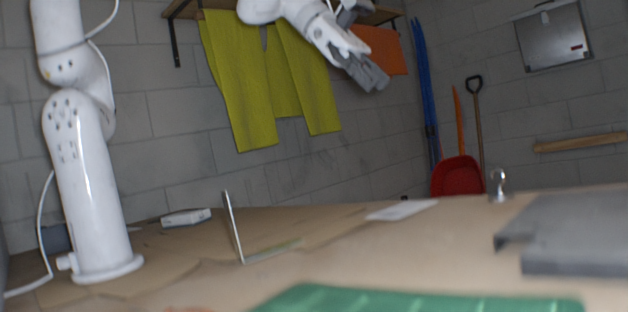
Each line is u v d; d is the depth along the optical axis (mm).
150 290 445
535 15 2004
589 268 236
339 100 2226
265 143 1448
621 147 1994
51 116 517
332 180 2098
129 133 1370
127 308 390
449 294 280
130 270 555
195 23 1625
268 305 336
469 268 326
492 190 2662
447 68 2758
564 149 2251
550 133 2303
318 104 1671
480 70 2579
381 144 2453
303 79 1608
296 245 538
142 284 470
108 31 1346
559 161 2286
